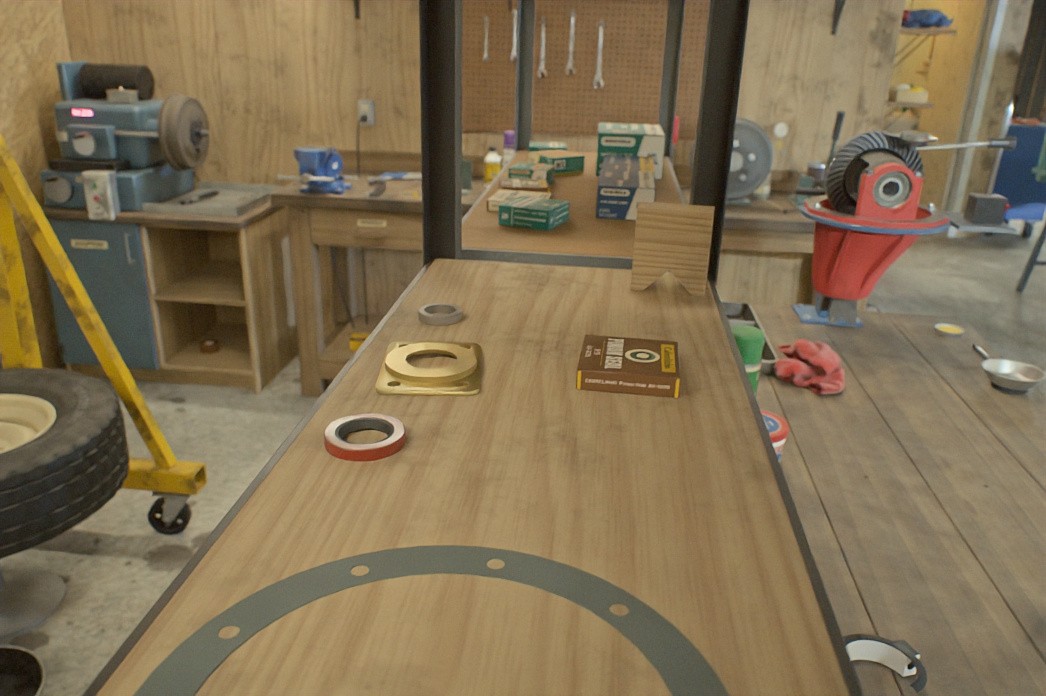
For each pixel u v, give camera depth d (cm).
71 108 342.7
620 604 47.5
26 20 349.2
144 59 375.4
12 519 191.7
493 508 56.4
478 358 79.9
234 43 368.6
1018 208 676.4
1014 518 127.3
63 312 358.0
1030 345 451.7
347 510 55.6
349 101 372.4
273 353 378.3
